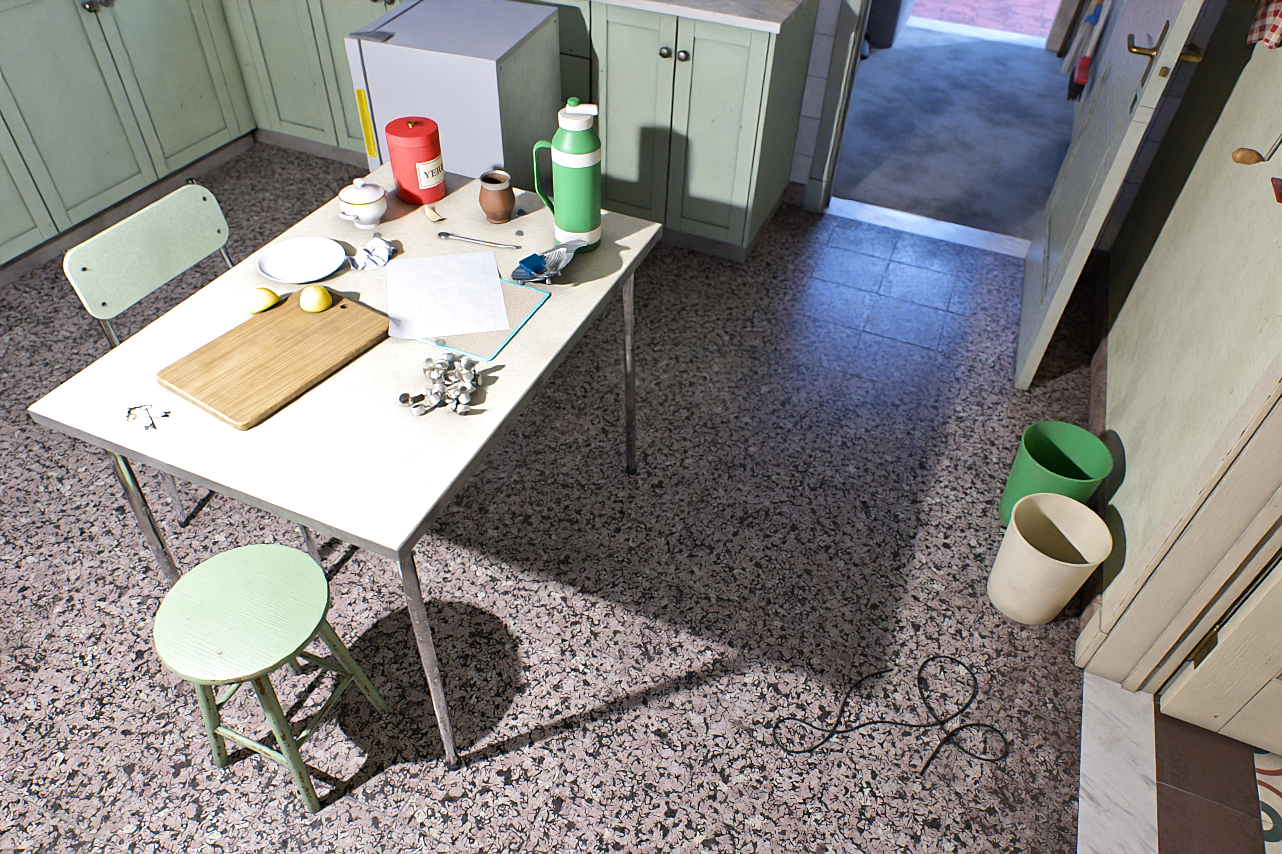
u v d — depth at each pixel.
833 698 1.890
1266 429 1.439
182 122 3.285
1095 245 3.166
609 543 2.184
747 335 2.860
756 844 1.655
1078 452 2.224
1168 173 2.643
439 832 1.646
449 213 1.867
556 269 1.688
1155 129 2.854
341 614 1.995
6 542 2.106
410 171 1.832
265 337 1.493
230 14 3.304
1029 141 4.092
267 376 1.417
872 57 4.834
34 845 1.598
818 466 2.420
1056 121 4.282
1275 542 1.567
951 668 1.959
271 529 2.171
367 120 2.519
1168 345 2.098
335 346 1.483
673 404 2.588
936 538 2.243
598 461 2.397
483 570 2.105
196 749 1.745
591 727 1.816
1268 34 1.944
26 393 2.502
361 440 1.342
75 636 1.923
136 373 1.436
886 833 1.680
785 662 1.952
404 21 2.467
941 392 2.684
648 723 1.828
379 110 2.471
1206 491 1.564
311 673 1.881
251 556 1.539
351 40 2.350
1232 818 1.731
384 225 1.819
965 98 4.451
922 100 4.407
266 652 1.399
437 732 1.793
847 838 1.670
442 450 1.333
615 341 2.805
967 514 2.310
